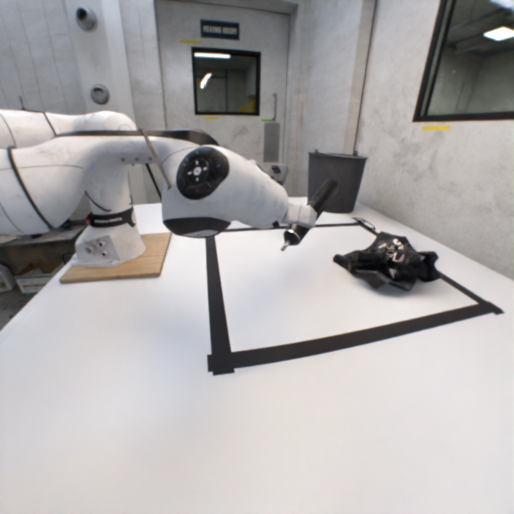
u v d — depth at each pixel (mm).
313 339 406
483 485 203
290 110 1771
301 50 1536
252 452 246
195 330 425
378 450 242
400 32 911
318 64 1448
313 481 219
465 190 767
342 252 715
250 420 280
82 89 1281
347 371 343
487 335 392
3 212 223
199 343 398
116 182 546
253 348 390
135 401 296
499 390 295
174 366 352
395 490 207
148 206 1166
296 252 713
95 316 445
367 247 710
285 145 1967
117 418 274
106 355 363
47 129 390
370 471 224
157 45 1356
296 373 344
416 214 994
